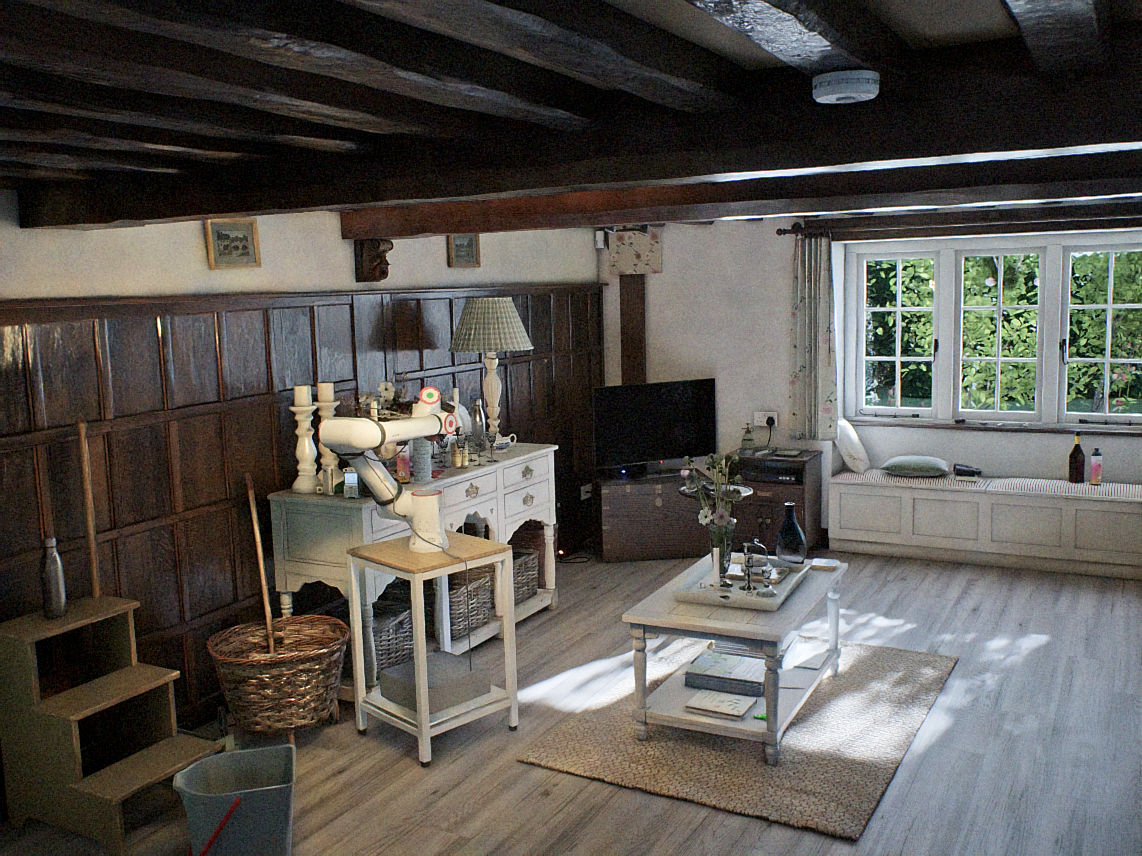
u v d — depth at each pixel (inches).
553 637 202.48
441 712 153.58
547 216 171.22
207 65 71.83
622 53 67.61
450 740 157.84
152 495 156.17
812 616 210.53
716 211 158.37
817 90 72.38
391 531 170.98
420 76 71.17
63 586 136.19
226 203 120.62
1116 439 239.11
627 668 185.14
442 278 219.43
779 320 261.43
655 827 131.02
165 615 159.23
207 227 163.11
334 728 163.37
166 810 138.92
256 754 132.62
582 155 97.37
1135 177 130.77
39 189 134.50
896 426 260.84
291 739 153.72
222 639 157.43
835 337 250.16
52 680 142.37
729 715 150.15
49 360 140.68
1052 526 235.02
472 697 158.11
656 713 152.81
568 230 266.07
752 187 154.12
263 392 175.12
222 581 168.81
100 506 148.50
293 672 149.82
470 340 206.97
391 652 176.32
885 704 165.11
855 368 266.55
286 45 61.04
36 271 139.33
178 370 159.46
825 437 253.94
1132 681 172.83
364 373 197.18
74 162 108.86
